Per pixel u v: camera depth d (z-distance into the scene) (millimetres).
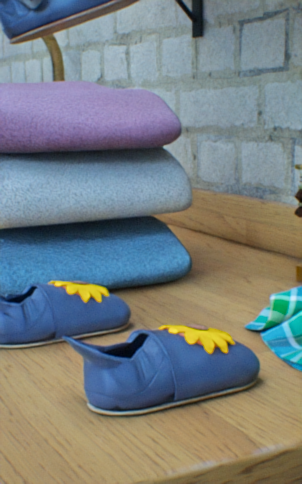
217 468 422
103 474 409
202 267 914
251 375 523
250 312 717
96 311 648
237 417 480
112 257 807
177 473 413
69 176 779
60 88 964
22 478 406
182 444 444
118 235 838
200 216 1150
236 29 1071
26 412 494
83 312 642
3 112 754
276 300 648
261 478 436
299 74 957
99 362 476
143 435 457
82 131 768
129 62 1369
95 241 821
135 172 812
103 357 475
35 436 458
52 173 774
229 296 777
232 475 427
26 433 462
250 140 1064
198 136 1187
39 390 532
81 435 458
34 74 1807
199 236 1123
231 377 512
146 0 1287
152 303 756
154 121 798
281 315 640
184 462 421
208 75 1145
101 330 653
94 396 484
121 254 814
